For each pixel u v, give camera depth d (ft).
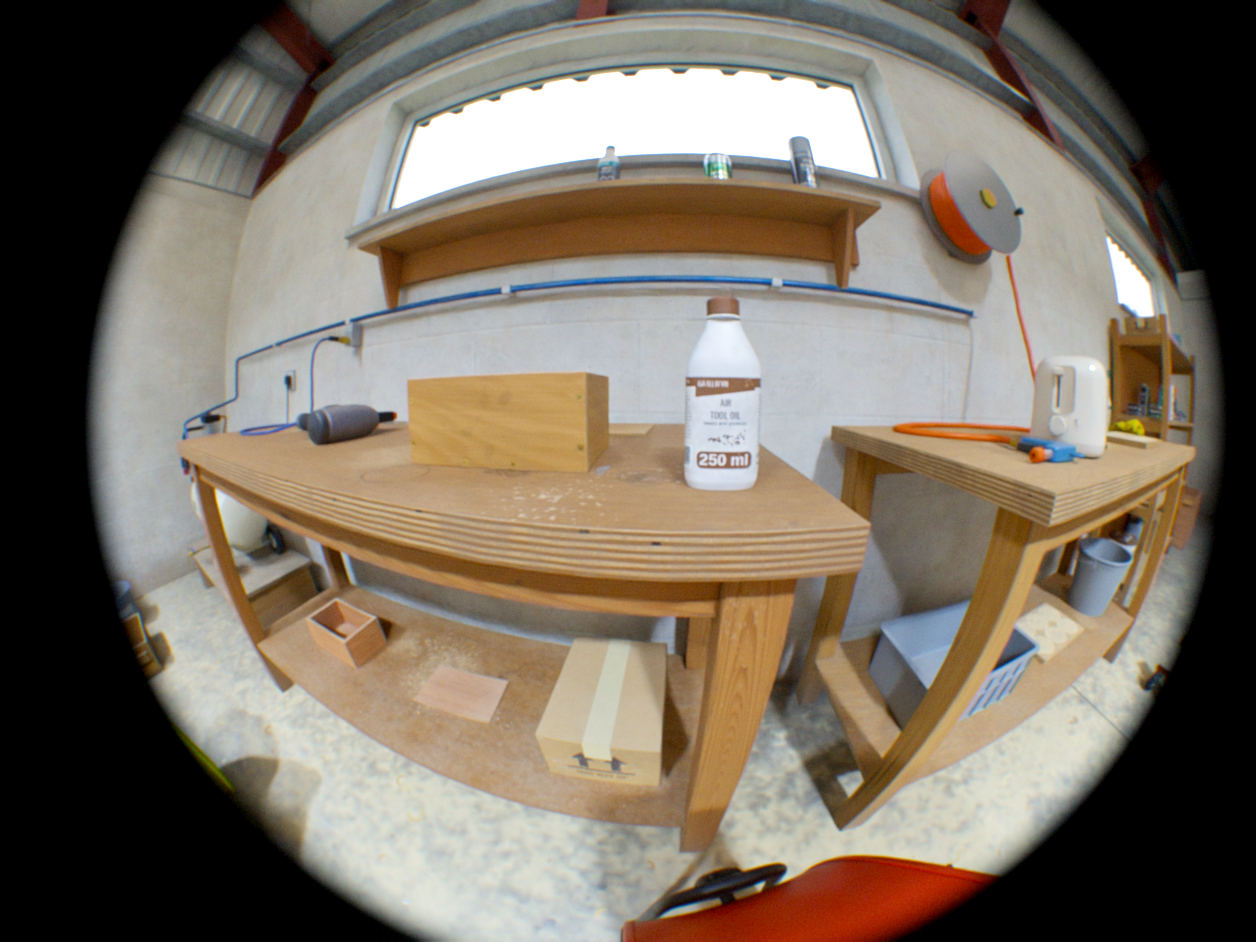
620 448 1.512
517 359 2.674
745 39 2.195
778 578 0.631
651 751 1.278
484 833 1.017
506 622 3.000
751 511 0.730
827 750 1.863
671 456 1.343
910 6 1.799
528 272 2.584
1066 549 2.243
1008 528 0.815
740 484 0.885
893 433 1.978
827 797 1.368
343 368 2.818
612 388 2.651
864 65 2.125
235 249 2.700
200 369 2.437
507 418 1.058
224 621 1.572
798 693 2.583
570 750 1.315
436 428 1.065
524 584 0.869
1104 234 1.727
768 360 2.549
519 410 1.055
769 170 2.320
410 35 2.663
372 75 2.434
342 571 2.858
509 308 2.629
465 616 3.041
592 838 1.178
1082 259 1.955
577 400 1.049
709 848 1.097
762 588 0.773
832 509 0.710
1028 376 2.328
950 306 2.243
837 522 0.634
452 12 2.577
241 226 2.646
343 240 2.649
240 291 2.884
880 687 1.856
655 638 2.898
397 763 1.365
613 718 1.510
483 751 1.421
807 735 2.094
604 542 0.644
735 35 2.151
